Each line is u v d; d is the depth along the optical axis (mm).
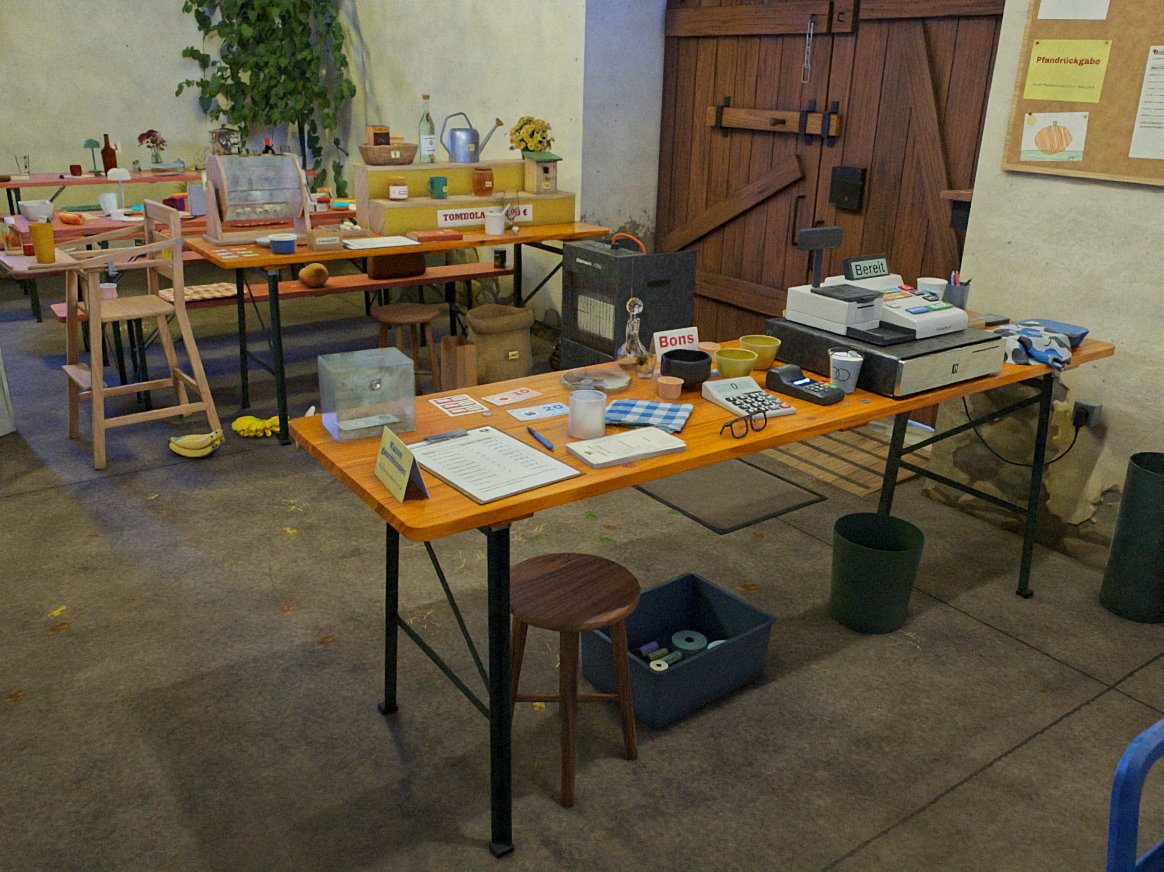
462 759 2150
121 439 3926
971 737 2265
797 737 2250
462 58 5741
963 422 3384
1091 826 1999
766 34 4472
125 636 2577
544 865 1867
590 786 2078
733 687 2406
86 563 2947
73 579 2854
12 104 6725
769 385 2232
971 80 3693
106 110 7069
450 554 3061
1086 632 2713
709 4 4747
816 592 2890
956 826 1991
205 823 1948
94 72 6948
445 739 2213
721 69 4763
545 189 4569
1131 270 2817
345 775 2091
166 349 4035
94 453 3611
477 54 5592
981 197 3174
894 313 2339
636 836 1944
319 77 6845
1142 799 2079
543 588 1985
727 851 1912
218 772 2090
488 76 5541
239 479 3576
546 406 2083
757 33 4487
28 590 2788
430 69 6089
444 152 6141
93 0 6810
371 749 2174
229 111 7155
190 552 3031
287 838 1916
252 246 3852
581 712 2319
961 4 3634
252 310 6056
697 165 5034
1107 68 2741
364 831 1939
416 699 2351
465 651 2551
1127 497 2723
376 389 1981
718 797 2056
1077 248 2935
